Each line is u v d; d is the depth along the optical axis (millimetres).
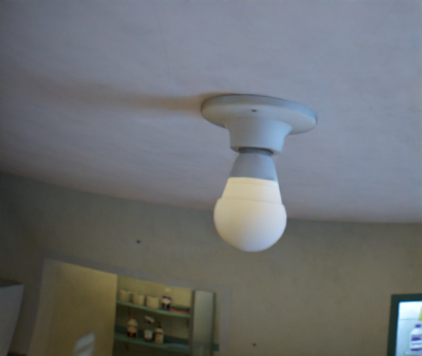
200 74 319
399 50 263
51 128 573
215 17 239
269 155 379
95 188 1594
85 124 515
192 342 2502
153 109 416
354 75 303
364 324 1715
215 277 1790
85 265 1765
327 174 689
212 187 985
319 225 1899
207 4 227
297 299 1761
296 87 331
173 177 891
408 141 466
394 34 245
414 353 3096
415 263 1829
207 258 1823
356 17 230
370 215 1496
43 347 1688
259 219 335
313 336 1690
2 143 835
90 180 1279
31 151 864
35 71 346
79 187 1732
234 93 353
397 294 1769
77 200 1893
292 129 393
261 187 352
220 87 342
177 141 543
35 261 1751
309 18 234
